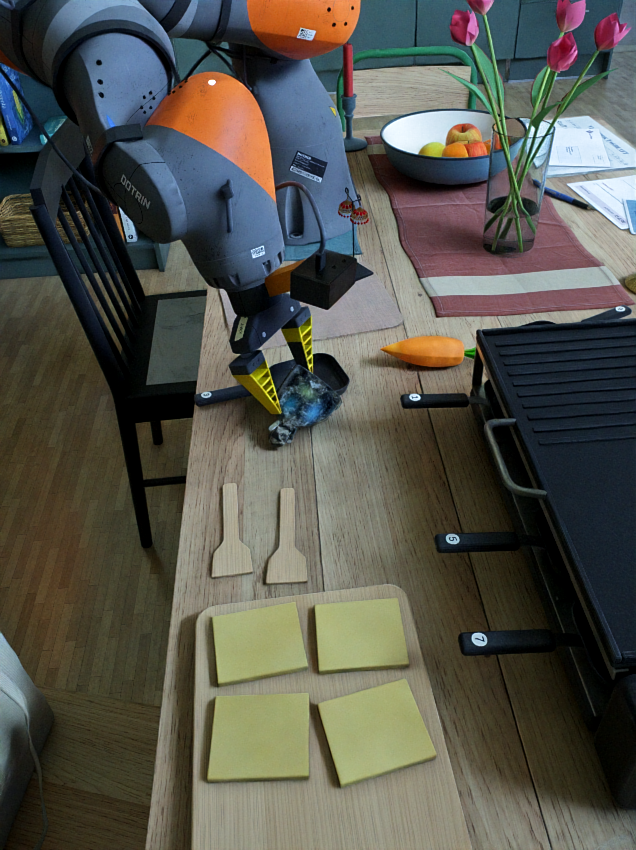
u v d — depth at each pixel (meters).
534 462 0.659
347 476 0.826
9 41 0.832
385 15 4.119
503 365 0.786
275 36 1.048
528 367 0.781
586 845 0.524
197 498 0.809
